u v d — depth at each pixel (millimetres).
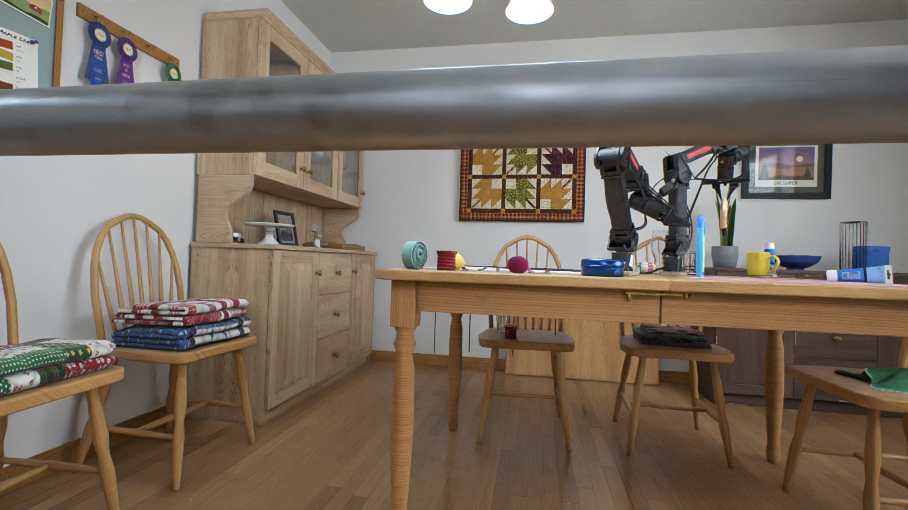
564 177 3152
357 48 3463
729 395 2593
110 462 1256
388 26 3122
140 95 249
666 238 1732
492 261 3271
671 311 1110
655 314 1117
